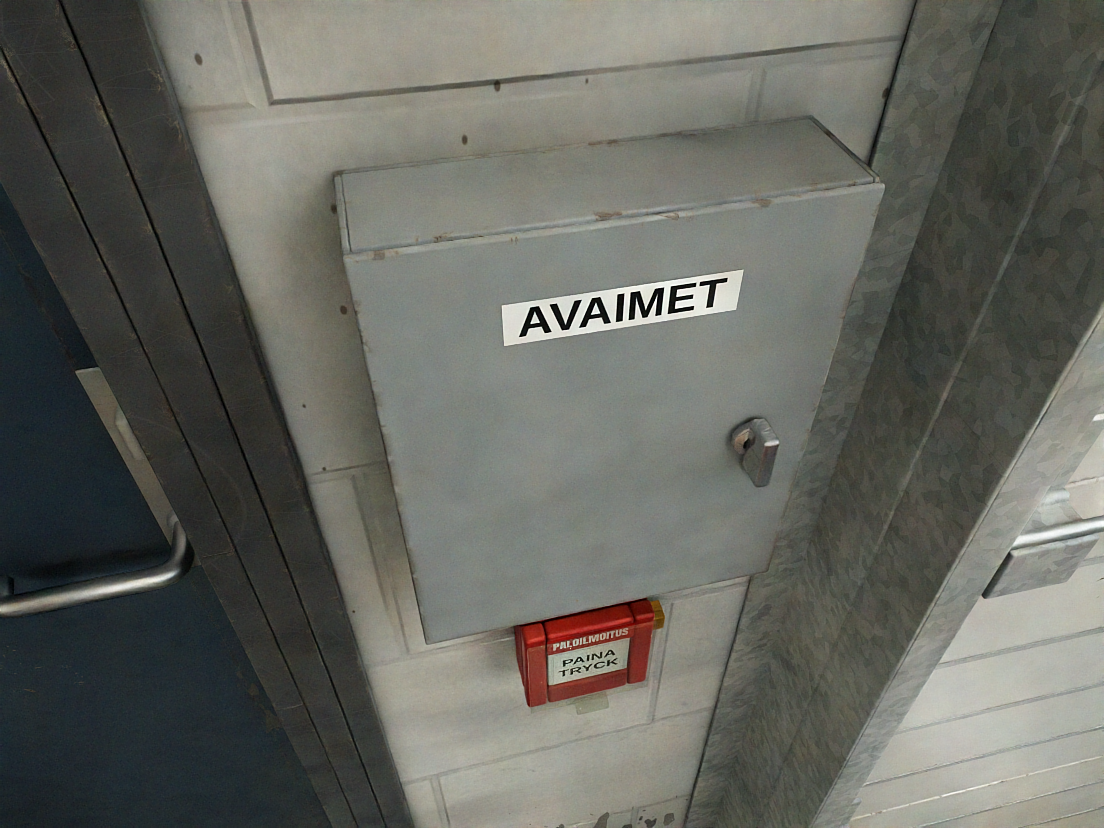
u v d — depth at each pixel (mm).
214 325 352
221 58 294
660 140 348
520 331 326
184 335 352
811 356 377
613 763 803
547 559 436
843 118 371
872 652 548
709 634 672
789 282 343
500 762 741
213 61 294
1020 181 353
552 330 329
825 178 323
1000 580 513
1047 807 1081
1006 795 1001
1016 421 382
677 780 873
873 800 896
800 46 343
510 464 378
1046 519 515
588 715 720
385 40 303
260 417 392
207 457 401
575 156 338
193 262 331
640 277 322
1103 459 521
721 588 627
